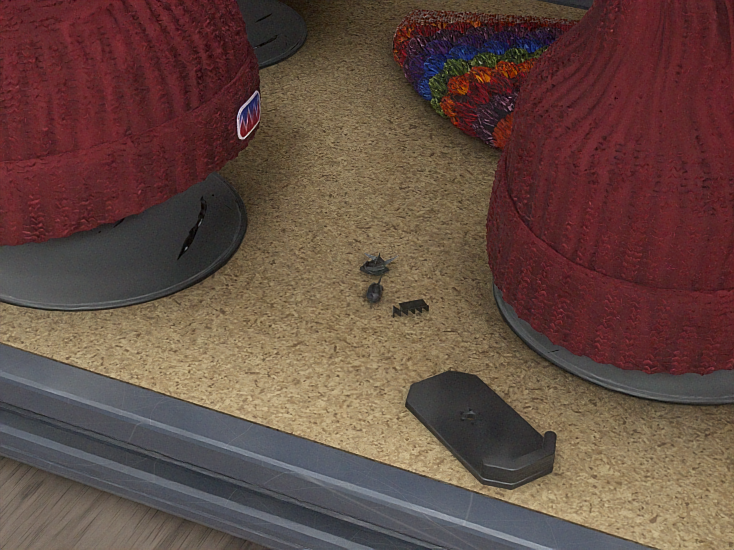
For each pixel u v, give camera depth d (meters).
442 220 0.690
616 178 0.516
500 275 0.590
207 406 0.546
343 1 0.956
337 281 0.634
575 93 0.543
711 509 0.509
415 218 0.690
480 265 0.653
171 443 0.533
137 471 0.555
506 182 0.590
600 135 0.526
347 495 0.508
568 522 0.500
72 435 0.568
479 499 0.504
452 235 0.677
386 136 0.771
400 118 0.793
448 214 0.695
